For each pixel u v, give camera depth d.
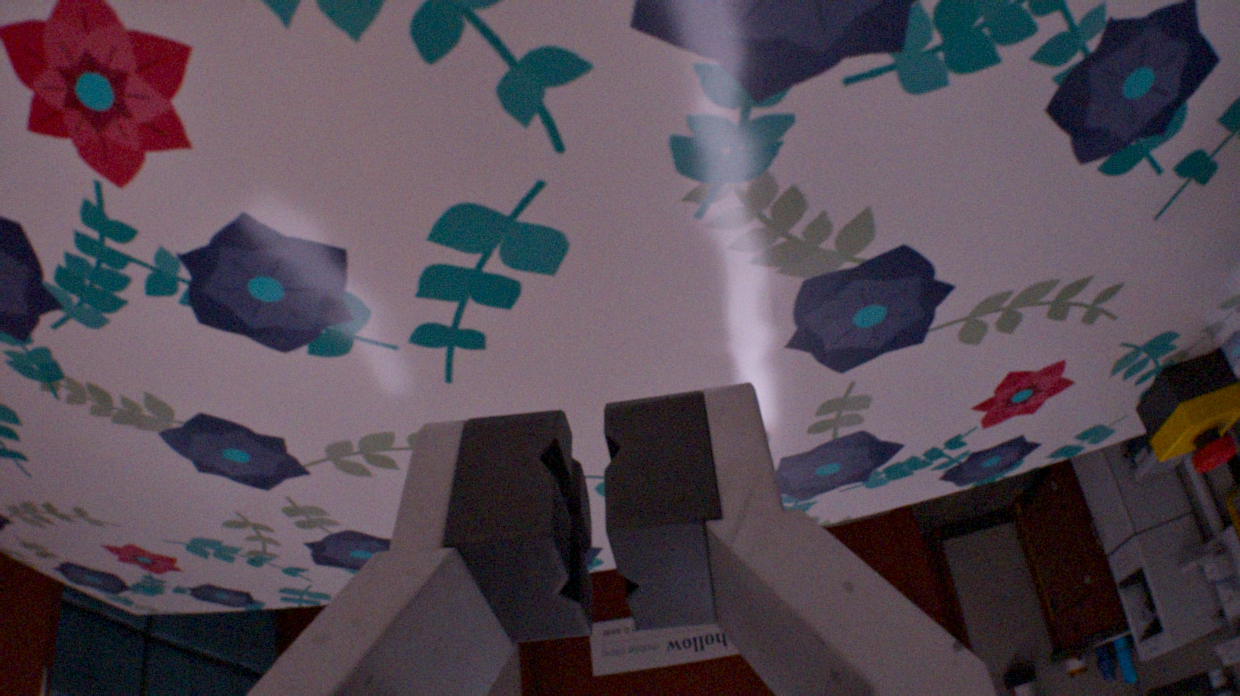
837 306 0.341
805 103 0.240
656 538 0.056
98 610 1.150
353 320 0.303
